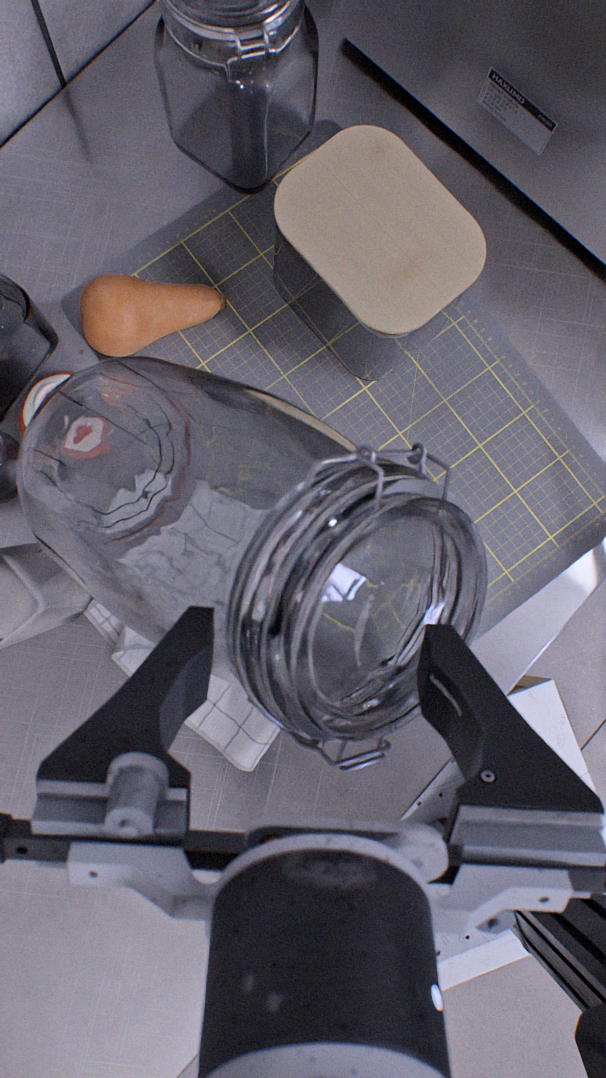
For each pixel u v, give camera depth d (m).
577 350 0.774
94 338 0.697
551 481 0.756
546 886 0.230
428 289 0.633
